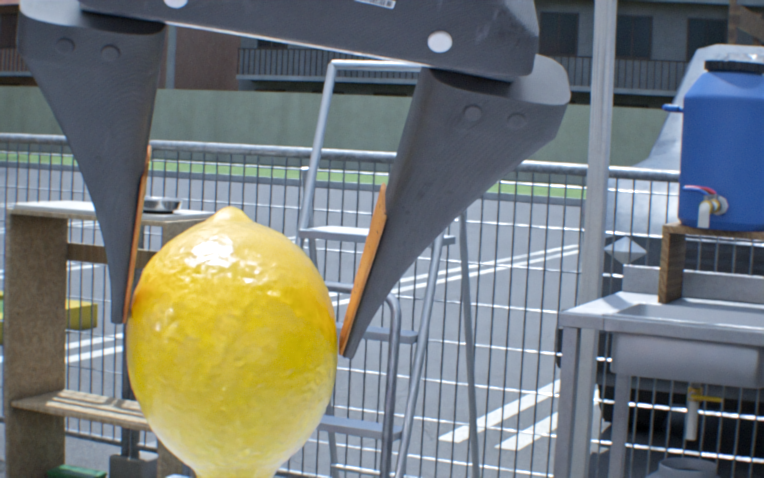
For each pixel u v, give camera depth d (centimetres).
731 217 333.2
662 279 345.5
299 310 39.0
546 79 34.9
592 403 390.1
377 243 37.6
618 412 370.4
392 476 405.8
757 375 307.2
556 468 324.3
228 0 31.6
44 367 436.6
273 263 39.1
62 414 412.7
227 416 38.4
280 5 31.7
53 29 32.2
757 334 301.7
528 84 34.6
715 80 335.8
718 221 334.2
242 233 39.6
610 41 378.4
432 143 34.9
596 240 383.6
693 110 338.0
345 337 40.5
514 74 33.3
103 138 34.7
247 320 38.2
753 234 335.1
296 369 38.8
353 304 39.7
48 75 33.2
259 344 38.2
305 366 39.0
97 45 32.6
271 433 39.0
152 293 39.1
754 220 333.7
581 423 388.5
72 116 34.1
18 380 424.7
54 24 32.1
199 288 38.4
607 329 316.2
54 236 436.6
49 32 32.3
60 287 441.5
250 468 39.7
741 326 307.5
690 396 324.0
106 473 437.2
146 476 461.2
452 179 35.8
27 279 425.5
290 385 38.7
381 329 364.4
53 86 33.4
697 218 337.5
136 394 40.0
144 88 33.7
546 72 35.1
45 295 434.6
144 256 431.1
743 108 330.7
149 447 459.0
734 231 337.1
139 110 34.2
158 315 38.7
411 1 31.7
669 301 350.3
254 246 39.2
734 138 331.6
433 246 362.5
